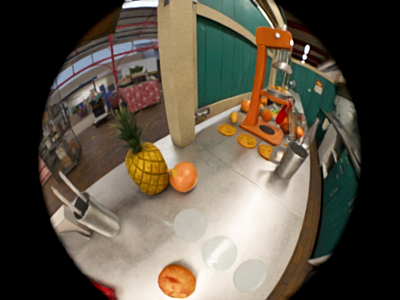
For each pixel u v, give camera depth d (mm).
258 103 488
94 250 145
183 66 272
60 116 4538
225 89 569
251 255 183
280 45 238
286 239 189
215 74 458
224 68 476
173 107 347
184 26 188
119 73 9231
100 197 278
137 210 268
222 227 243
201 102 491
